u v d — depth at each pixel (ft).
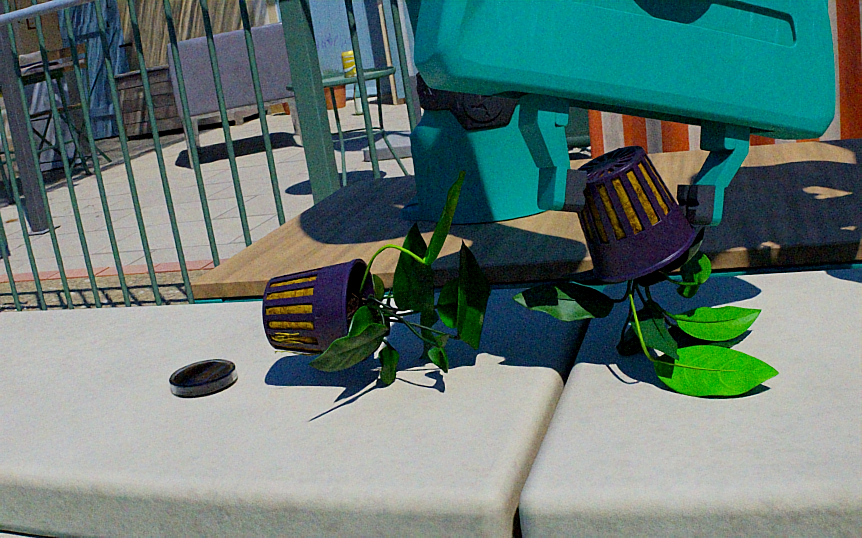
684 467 1.100
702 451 1.129
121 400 1.603
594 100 1.264
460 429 1.308
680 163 3.270
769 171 2.952
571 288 1.447
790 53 1.344
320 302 1.453
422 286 1.453
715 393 1.257
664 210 1.316
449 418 1.348
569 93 1.247
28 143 13.205
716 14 1.311
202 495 1.257
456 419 1.341
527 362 1.504
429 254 1.398
